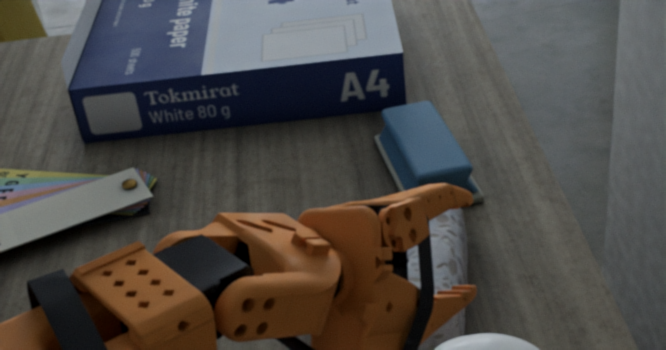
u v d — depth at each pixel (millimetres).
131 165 886
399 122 824
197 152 891
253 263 387
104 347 324
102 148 917
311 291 367
